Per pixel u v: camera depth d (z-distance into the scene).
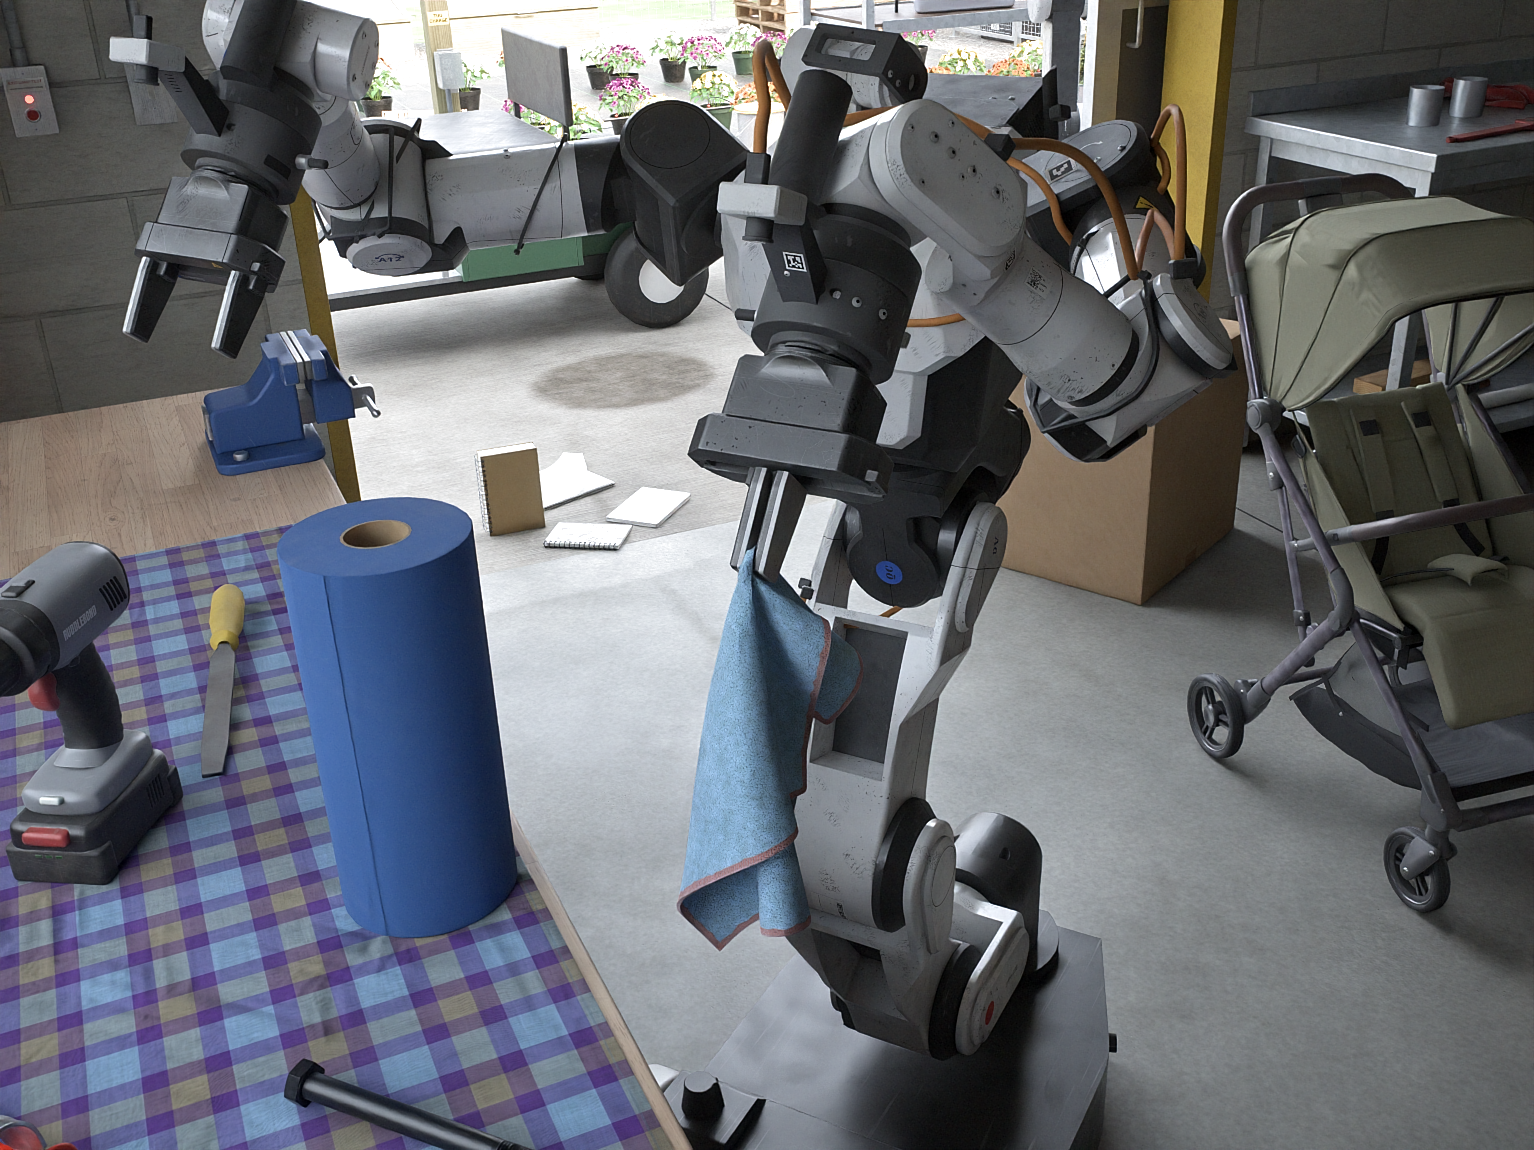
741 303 1.407
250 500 1.791
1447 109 3.826
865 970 1.828
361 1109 0.899
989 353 1.383
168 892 1.118
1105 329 0.990
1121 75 3.954
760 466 0.885
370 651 0.961
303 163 1.169
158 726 1.331
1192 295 1.056
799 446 0.862
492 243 1.481
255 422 1.892
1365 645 2.429
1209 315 1.059
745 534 0.875
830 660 0.925
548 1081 0.935
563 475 4.192
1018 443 1.680
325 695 0.985
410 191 1.424
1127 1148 2.023
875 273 0.877
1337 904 2.461
